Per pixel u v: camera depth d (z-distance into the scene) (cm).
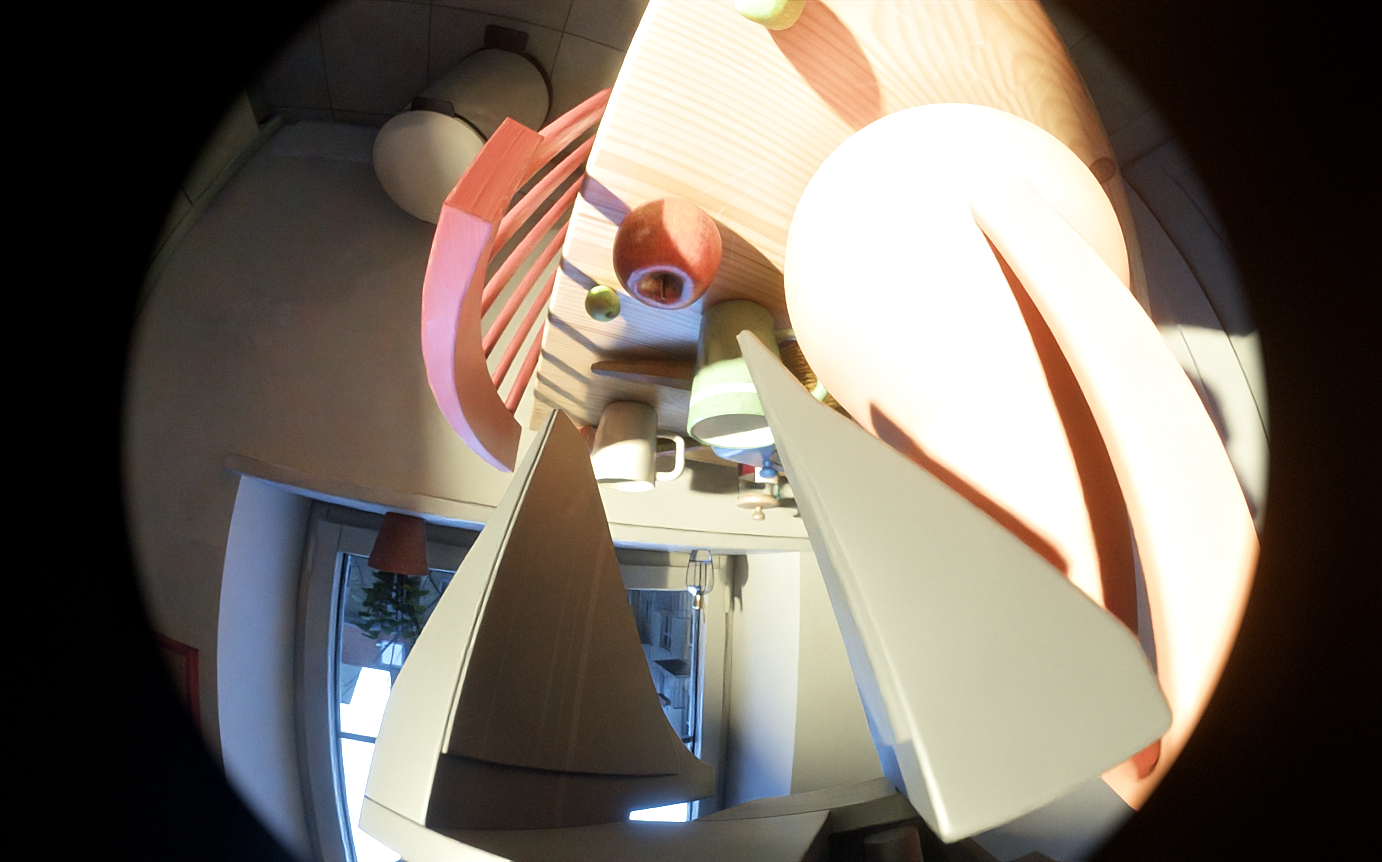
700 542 67.2
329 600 53.1
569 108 63.7
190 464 29.4
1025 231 5.8
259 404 38.4
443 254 10.5
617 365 35.4
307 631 48.5
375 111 52.4
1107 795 32.2
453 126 38.3
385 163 40.0
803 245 12.6
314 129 47.7
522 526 5.9
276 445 39.1
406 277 56.3
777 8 7.7
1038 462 7.6
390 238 56.0
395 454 49.3
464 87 39.6
